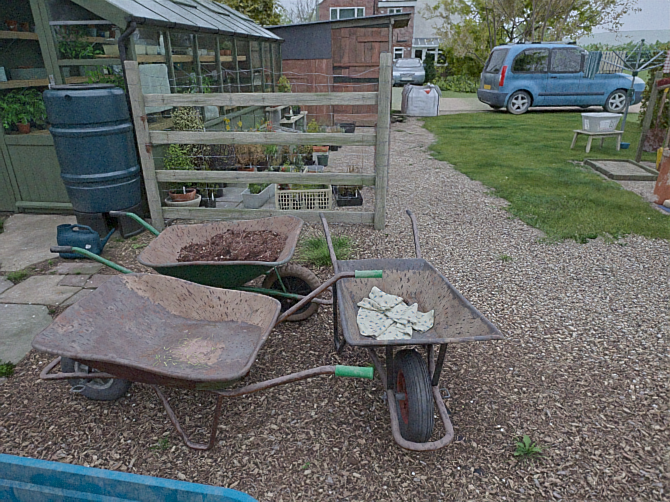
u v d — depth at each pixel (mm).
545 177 6095
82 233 3775
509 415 2087
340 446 1928
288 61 10474
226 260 2546
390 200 5267
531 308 2975
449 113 13272
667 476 1776
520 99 12545
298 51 10344
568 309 2960
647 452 1901
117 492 1213
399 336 2104
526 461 1856
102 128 3790
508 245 3975
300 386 2283
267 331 1950
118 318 2102
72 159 3814
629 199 5126
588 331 2737
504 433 1991
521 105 12607
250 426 2055
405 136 9465
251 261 2370
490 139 8880
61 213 4871
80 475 1221
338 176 4235
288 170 5935
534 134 9457
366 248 3940
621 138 8239
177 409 2151
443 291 2200
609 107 12675
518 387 2257
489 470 1825
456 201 5187
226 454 1894
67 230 3737
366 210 4930
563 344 2616
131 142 4080
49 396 2237
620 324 2777
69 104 3642
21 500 1268
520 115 12464
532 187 5682
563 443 1940
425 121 11587
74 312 1976
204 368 1922
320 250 3788
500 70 12408
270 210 4351
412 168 6733
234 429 2022
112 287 2218
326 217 4386
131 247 4032
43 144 4587
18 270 3587
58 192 4787
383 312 2288
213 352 2027
